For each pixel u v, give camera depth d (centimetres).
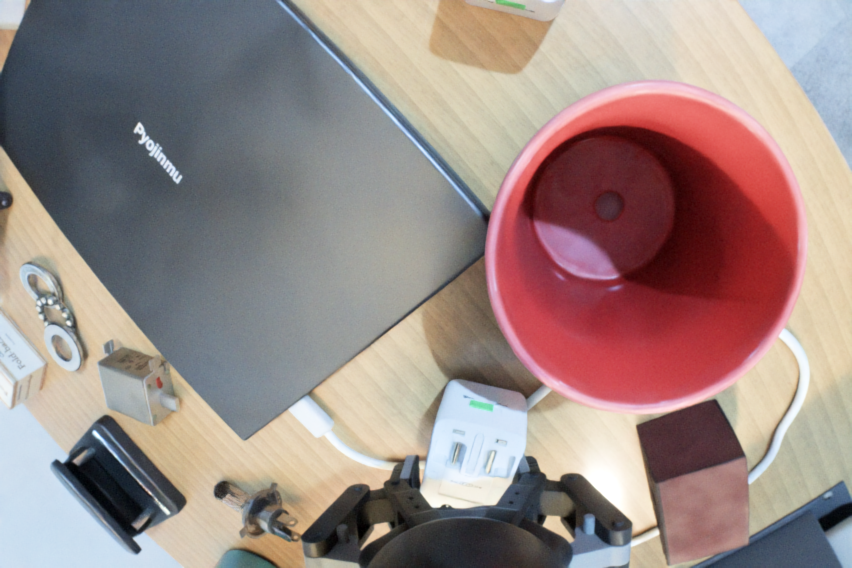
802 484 23.4
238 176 23.3
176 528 41.4
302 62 20.4
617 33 18.6
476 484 23.9
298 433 31.6
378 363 27.8
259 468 34.1
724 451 19.5
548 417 26.3
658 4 17.6
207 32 20.9
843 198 17.8
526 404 25.3
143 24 21.6
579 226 21.4
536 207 21.7
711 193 16.2
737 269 14.9
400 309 23.6
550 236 22.0
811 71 68.2
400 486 22.1
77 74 23.7
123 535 32.2
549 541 15.8
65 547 37.3
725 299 15.2
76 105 24.4
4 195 30.9
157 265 26.8
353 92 20.4
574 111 12.0
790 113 17.4
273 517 31.4
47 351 37.2
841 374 20.5
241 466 34.6
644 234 20.7
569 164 20.6
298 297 24.9
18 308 36.5
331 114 21.0
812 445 22.4
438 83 21.5
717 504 19.8
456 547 12.2
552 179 21.0
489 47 20.3
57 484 40.9
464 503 24.6
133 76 22.8
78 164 25.9
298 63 20.5
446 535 12.9
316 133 21.5
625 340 17.6
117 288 28.4
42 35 23.3
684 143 15.4
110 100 23.7
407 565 11.9
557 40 19.4
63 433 41.5
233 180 23.4
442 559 11.7
